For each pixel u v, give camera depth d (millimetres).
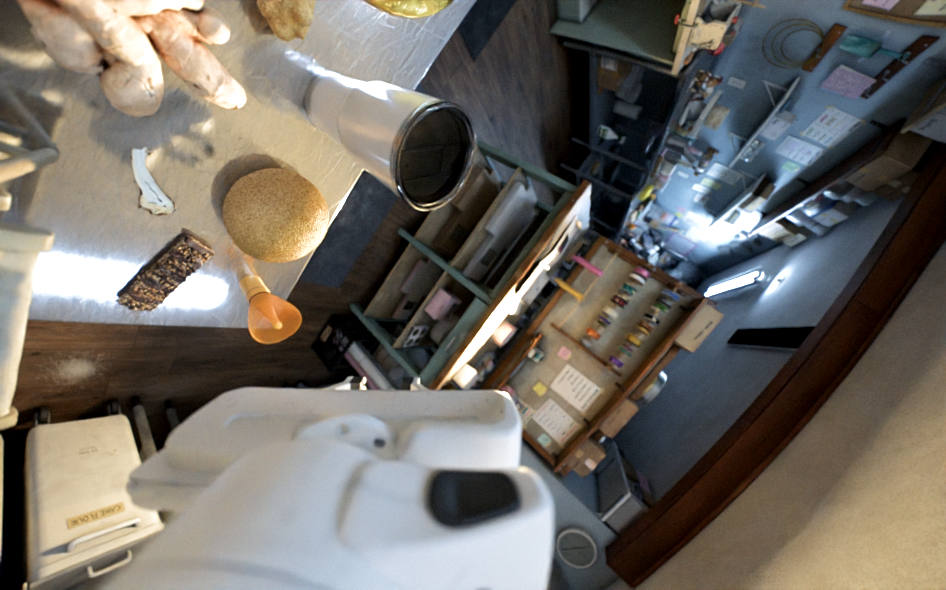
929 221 1013
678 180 3036
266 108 280
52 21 130
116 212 234
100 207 222
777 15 1237
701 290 4407
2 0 128
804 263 2058
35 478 687
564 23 1609
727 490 1254
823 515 812
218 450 117
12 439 813
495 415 159
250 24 227
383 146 221
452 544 68
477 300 1498
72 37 139
